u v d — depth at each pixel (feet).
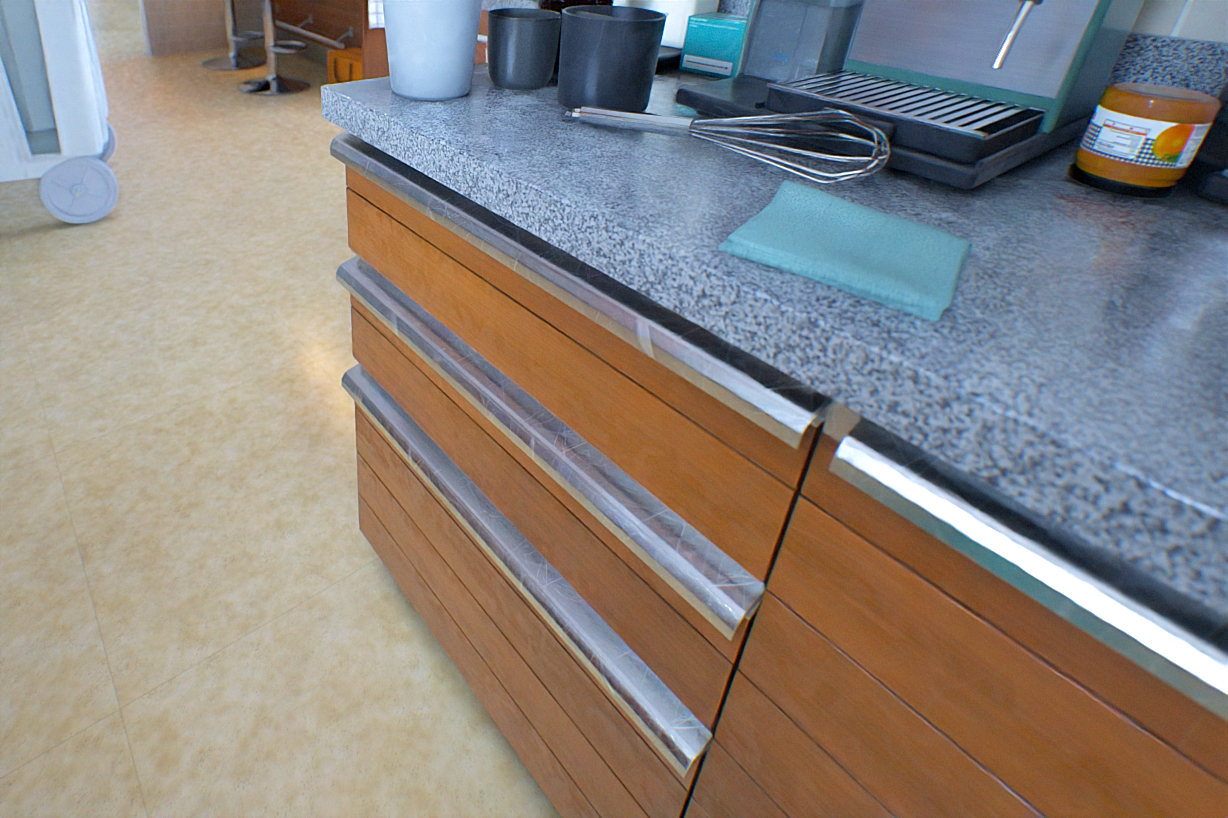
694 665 1.758
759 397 1.340
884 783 1.376
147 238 7.529
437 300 2.413
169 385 5.275
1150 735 0.992
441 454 2.721
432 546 2.957
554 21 2.517
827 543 1.354
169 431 4.822
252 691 3.254
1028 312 1.236
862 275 1.286
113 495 4.298
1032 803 1.149
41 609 3.604
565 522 2.085
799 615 1.459
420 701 3.229
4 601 3.640
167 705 3.190
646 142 2.083
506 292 2.056
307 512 4.211
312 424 4.918
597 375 1.804
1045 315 1.228
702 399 1.530
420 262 2.450
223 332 5.933
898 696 1.312
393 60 2.459
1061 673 1.070
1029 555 1.018
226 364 5.528
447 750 3.045
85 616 3.574
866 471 1.187
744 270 1.357
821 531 1.359
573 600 2.165
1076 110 1.993
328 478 4.462
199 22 16.436
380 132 2.335
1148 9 2.149
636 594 1.885
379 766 2.983
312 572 3.836
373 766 2.983
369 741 3.071
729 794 1.764
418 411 2.754
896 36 2.172
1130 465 0.896
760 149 2.045
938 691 1.238
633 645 1.950
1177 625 0.906
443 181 2.080
